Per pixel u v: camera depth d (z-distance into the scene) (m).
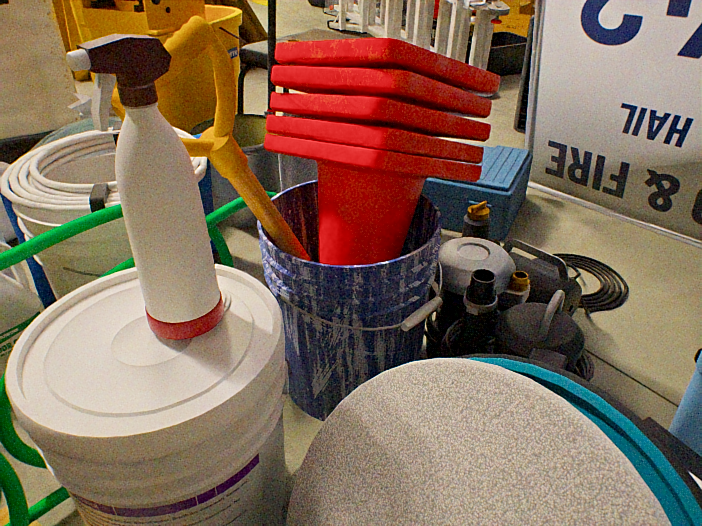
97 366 0.633
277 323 0.676
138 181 0.551
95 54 0.489
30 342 0.663
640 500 0.435
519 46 2.751
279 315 0.689
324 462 0.646
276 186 1.585
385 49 0.738
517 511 0.493
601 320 1.251
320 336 0.897
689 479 0.496
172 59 0.592
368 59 0.761
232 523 0.694
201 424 0.565
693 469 0.780
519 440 0.504
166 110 1.789
